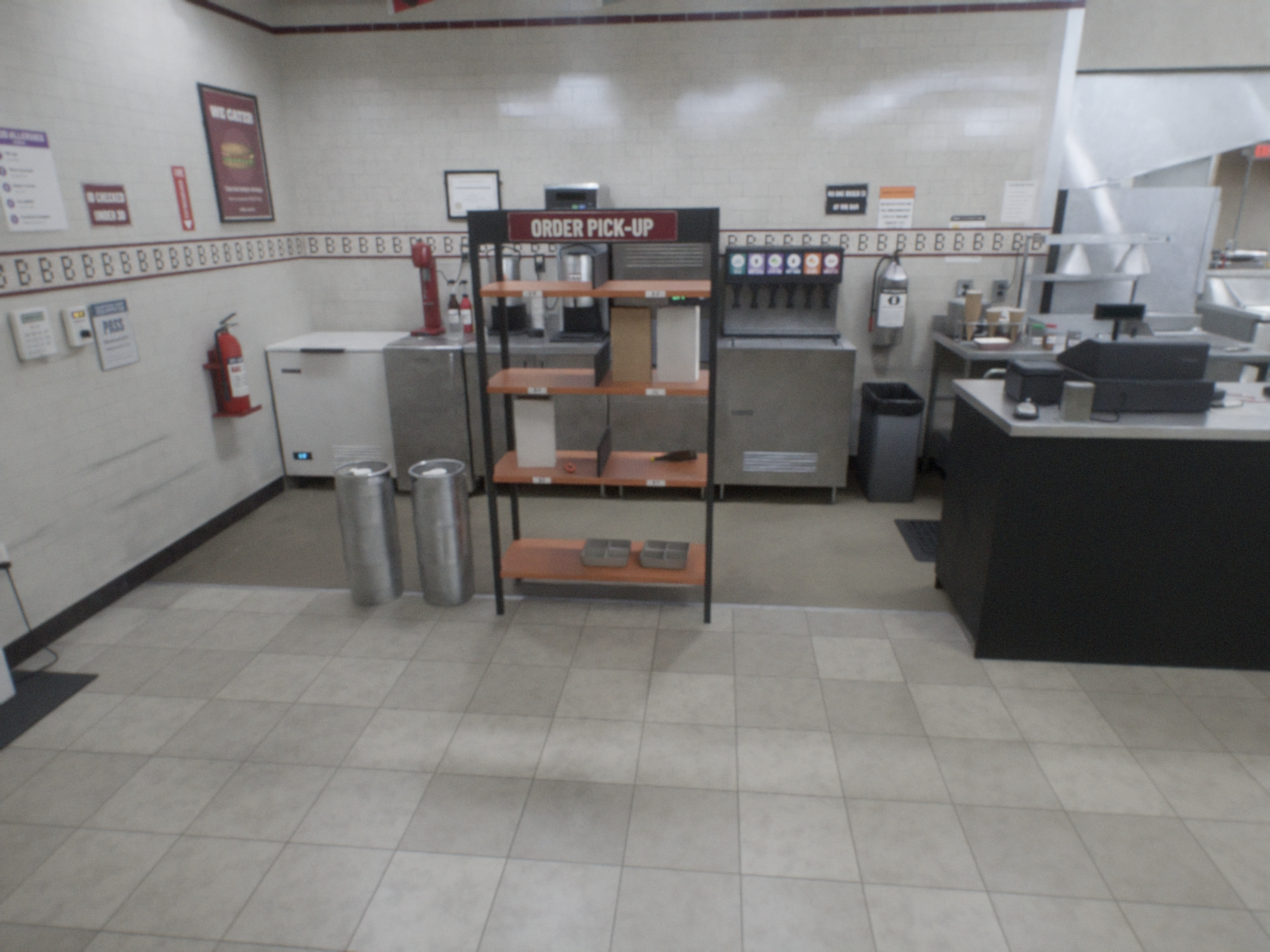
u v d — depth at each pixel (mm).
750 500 4597
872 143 4480
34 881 2029
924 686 2811
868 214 4602
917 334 4791
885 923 1887
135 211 3548
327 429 4675
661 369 3058
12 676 2904
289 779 2383
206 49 4009
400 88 4631
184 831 2188
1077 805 2250
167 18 3724
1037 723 2606
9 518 2948
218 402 4164
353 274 5011
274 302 4675
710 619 3239
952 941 1840
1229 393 3044
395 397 4508
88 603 3322
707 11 4350
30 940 1865
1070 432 2647
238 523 4333
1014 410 2741
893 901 1947
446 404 4491
